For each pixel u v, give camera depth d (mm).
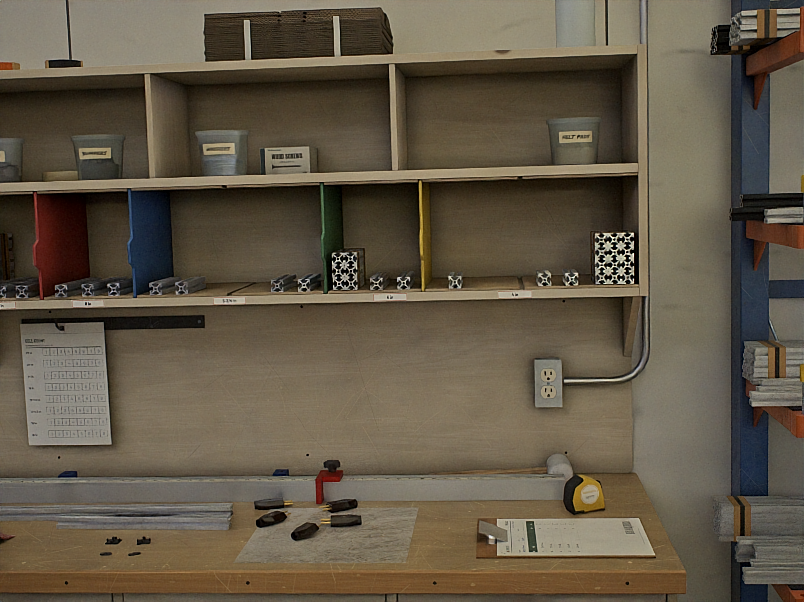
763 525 2279
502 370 2476
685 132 2404
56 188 2236
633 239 2169
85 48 2495
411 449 2513
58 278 2347
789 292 2371
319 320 2499
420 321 2480
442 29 2424
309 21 2169
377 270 2476
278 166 2374
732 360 2415
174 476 2567
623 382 2431
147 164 2495
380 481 2312
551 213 2431
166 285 2275
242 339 2519
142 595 1961
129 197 2227
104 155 2276
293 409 2526
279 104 2456
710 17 2374
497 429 2491
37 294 2309
